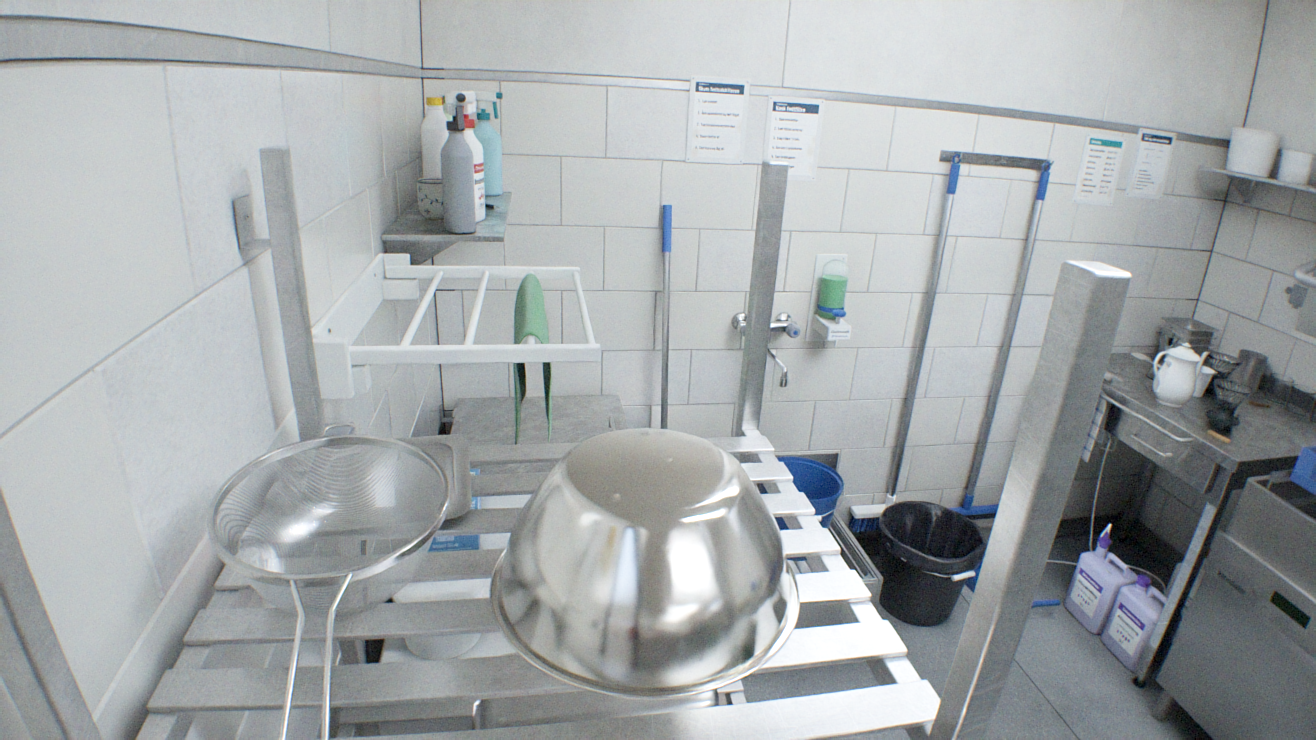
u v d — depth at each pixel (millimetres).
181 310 568
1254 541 1725
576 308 2198
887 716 468
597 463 548
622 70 1956
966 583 2673
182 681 448
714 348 2340
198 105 585
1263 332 2370
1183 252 2555
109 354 461
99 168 438
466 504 669
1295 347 2244
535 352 956
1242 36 2253
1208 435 1964
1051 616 2518
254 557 542
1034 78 2183
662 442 587
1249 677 1714
